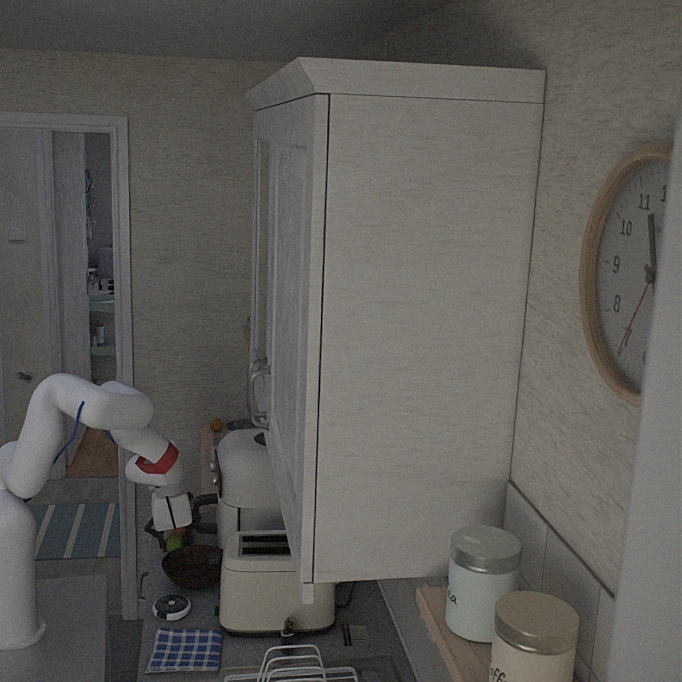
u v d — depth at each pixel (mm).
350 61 1086
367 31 2057
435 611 1159
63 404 1766
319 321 1164
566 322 1080
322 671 1637
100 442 5437
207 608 1993
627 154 927
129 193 3102
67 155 4905
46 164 4428
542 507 1156
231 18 1914
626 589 362
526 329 1210
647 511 345
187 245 3183
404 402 1212
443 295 1183
